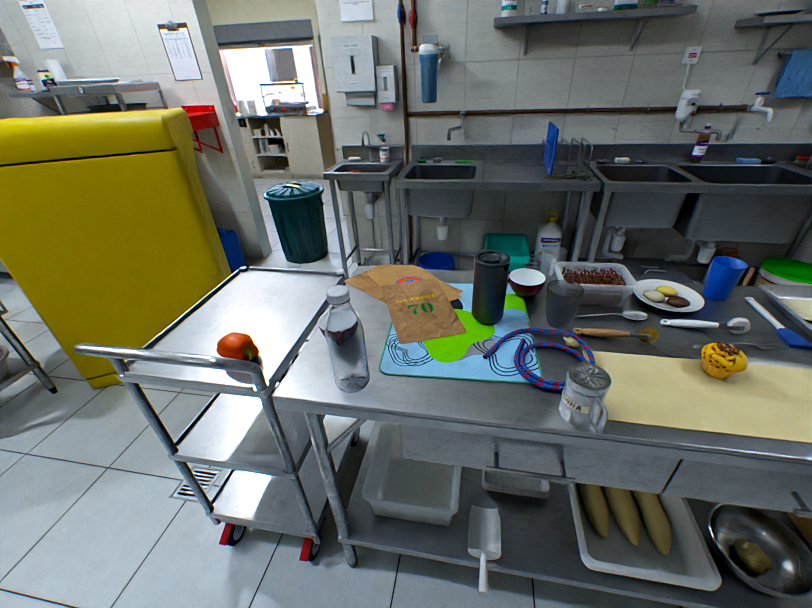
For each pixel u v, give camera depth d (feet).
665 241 8.813
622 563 3.469
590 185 6.607
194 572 4.169
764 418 2.217
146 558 4.307
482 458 2.535
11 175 4.873
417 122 8.364
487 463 2.555
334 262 10.745
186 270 6.216
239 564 4.222
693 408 2.297
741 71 6.907
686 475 2.272
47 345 7.839
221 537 4.195
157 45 8.455
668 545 3.467
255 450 3.521
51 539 4.521
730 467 2.170
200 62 8.489
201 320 3.553
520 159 8.344
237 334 2.974
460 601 3.861
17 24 8.749
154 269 6.033
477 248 9.760
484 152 8.398
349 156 8.986
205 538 4.471
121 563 4.271
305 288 4.008
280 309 3.671
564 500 3.996
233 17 17.126
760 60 6.778
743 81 6.980
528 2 6.912
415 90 8.026
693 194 6.810
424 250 10.065
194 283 6.364
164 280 6.168
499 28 7.196
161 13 8.089
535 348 2.834
